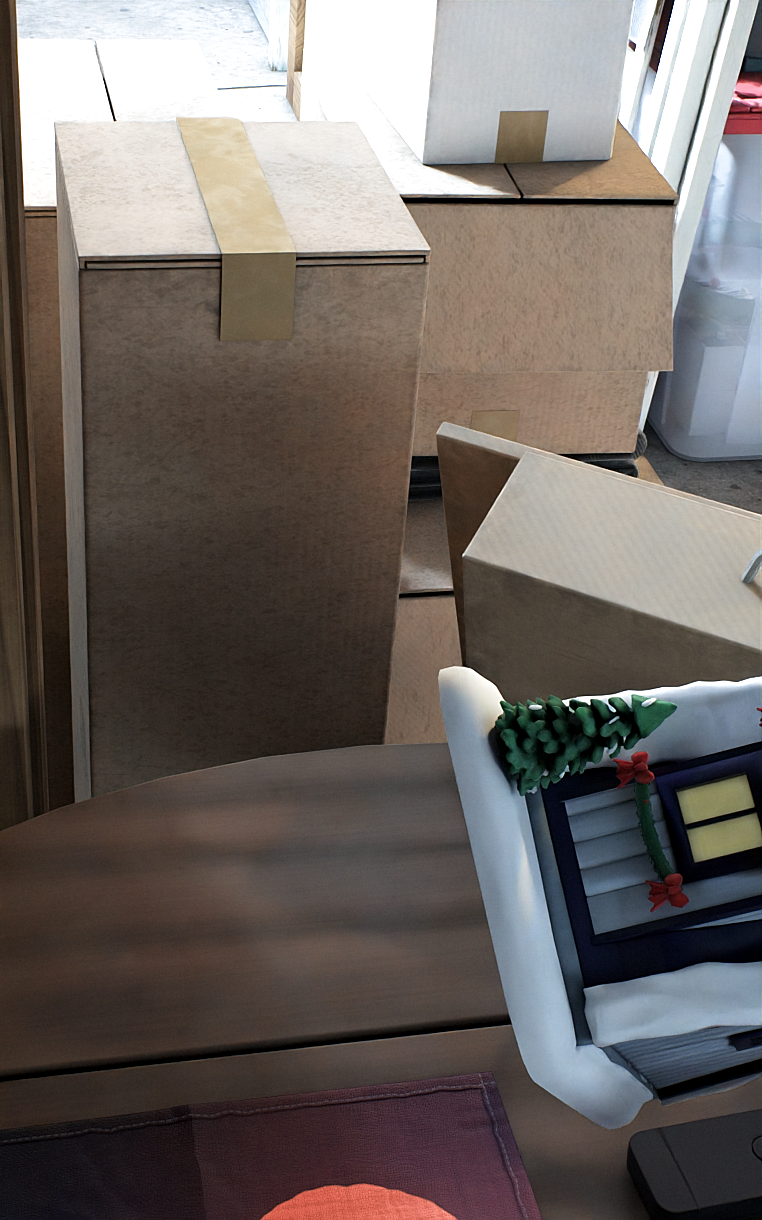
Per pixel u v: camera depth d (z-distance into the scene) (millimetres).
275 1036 759
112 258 1127
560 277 1641
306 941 809
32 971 782
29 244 1512
